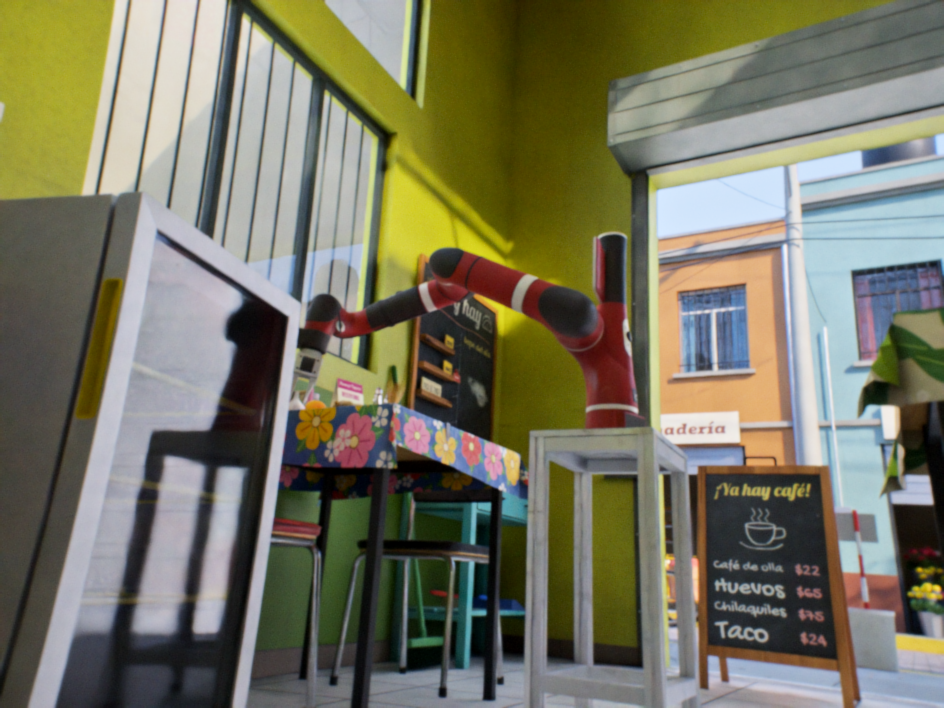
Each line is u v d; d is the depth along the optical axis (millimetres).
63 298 1152
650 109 4315
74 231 1183
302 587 2964
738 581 3295
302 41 3295
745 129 4182
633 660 3936
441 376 3946
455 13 4582
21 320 1159
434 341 3885
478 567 4201
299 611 2940
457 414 4120
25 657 998
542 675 1822
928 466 1767
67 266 1167
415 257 3922
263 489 1468
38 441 1089
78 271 1159
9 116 2137
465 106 4597
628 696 1734
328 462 2010
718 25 4737
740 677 3831
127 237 1155
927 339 1165
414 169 3993
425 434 2096
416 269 3920
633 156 4463
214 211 2806
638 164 4542
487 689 2416
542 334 4675
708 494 3518
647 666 1732
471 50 4736
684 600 2079
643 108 4336
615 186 4739
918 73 3750
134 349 1143
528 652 1847
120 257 1148
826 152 4376
